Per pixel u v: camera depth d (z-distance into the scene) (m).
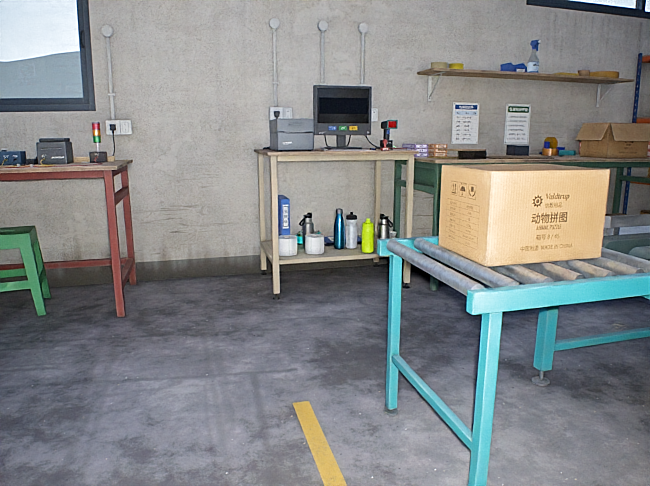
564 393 1.826
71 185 3.064
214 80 3.155
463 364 2.078
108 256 3.207
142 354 2.177
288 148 2.897
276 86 3.239
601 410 1.704
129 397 1.813
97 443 1.531
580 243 1.293
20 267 2.999
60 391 1.846
